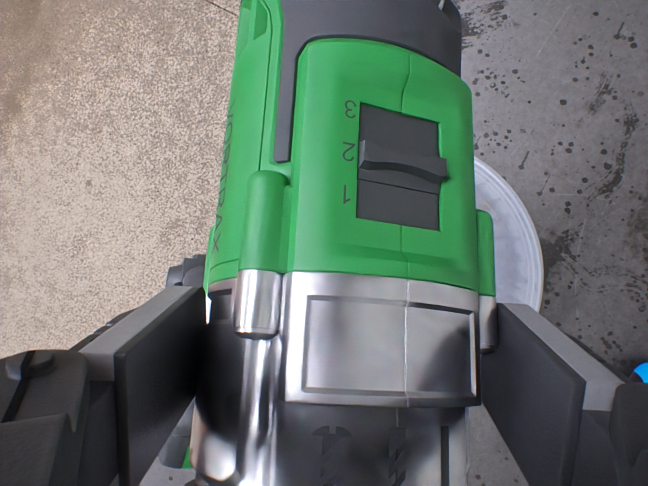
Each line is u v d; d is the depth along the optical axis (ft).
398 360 0.238
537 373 0.234
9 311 5.575
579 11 1.622
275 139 0.283
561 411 0.208
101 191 5.308
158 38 5.139
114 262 5.292
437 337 0.251
